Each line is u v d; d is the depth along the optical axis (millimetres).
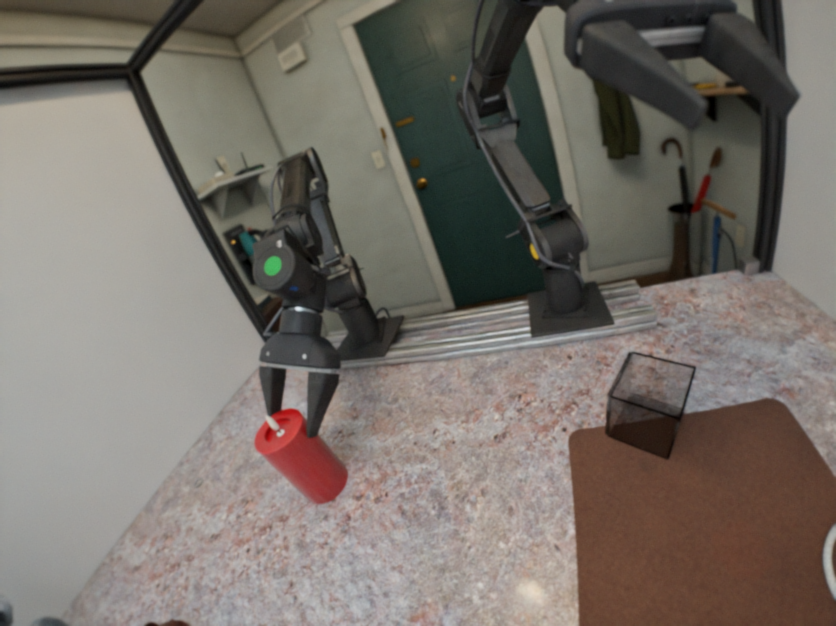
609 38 133
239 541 355
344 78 1691
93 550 342
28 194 348
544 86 1480
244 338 793
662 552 203
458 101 501
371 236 2236
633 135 1348
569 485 302
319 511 375
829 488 161
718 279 468
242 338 787
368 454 443
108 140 488
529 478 329
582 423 363
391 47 1546
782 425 231
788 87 98
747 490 205
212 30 1431
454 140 1767
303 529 355
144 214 569
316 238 440
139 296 543
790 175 327
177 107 1271
